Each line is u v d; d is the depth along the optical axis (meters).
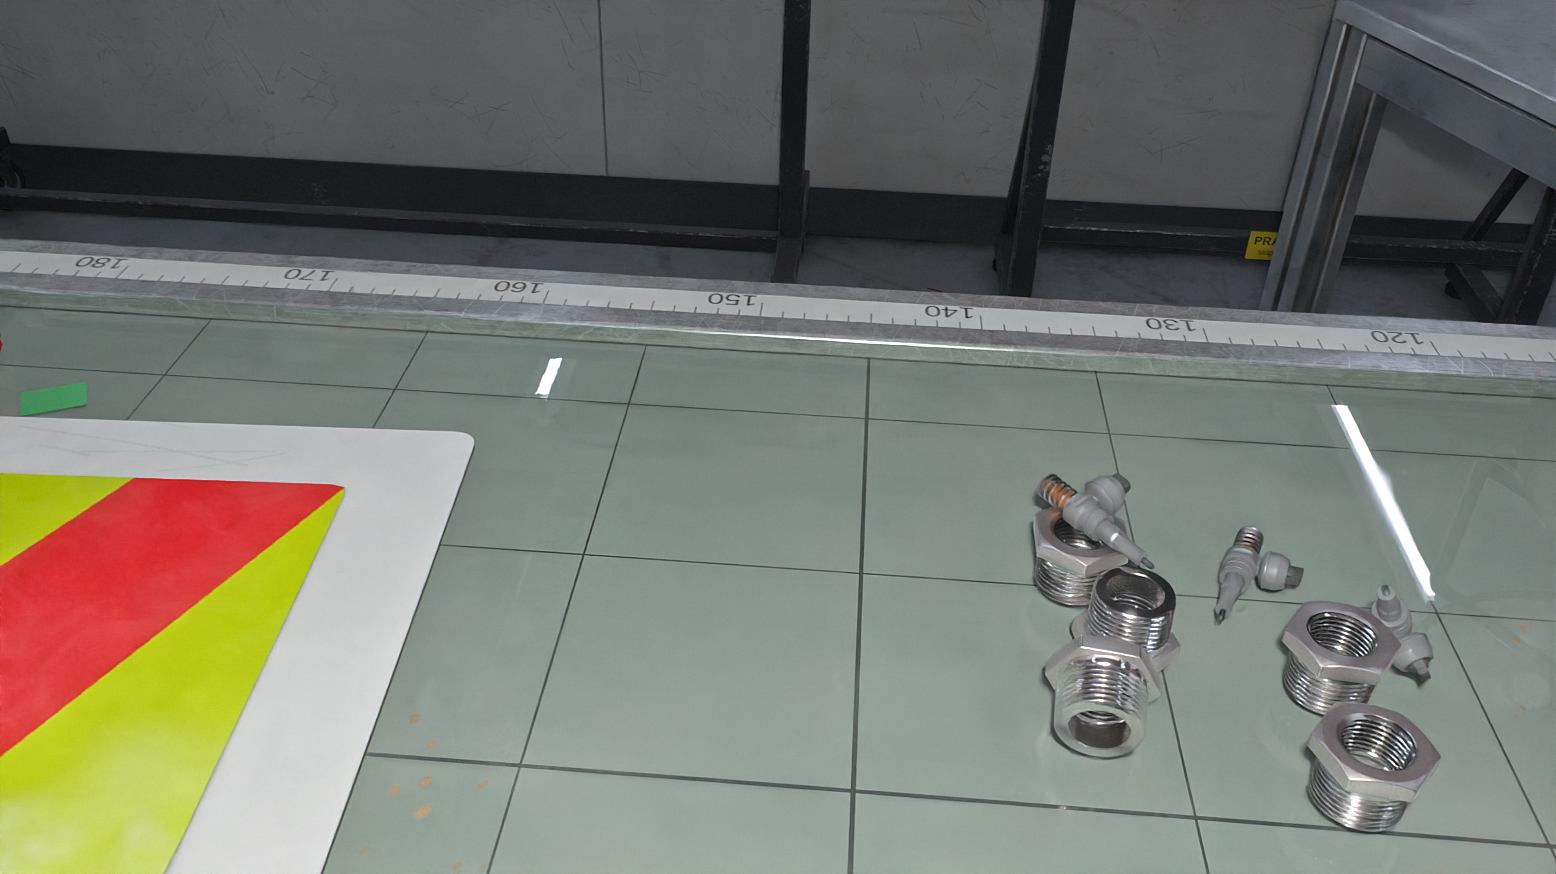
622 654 0.454
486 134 2.661
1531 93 0.903
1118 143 2.570
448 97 2.624
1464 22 1.013
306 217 2.406
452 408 0.573
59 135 2.736
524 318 0.617
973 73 2.516
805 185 2.524
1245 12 2.417
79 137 2.735
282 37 2.584
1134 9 2.429
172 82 2.653
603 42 2.539
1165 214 2.636
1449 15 1.027
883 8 2.463
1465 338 0.618
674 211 2.715
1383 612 0.422
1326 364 0.599
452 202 2.743
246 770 0.392
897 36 2.489
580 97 2.603
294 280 0.640
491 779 0.409
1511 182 2.365
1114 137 2.564
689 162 2.660
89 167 2.764
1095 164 2.597
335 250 2.619
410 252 2.619
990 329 0.616
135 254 0.658
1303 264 1.150
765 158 2.643
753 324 0.616
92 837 0.371
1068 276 2.596
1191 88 2.500
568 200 2.720
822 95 2.563
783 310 0.627
